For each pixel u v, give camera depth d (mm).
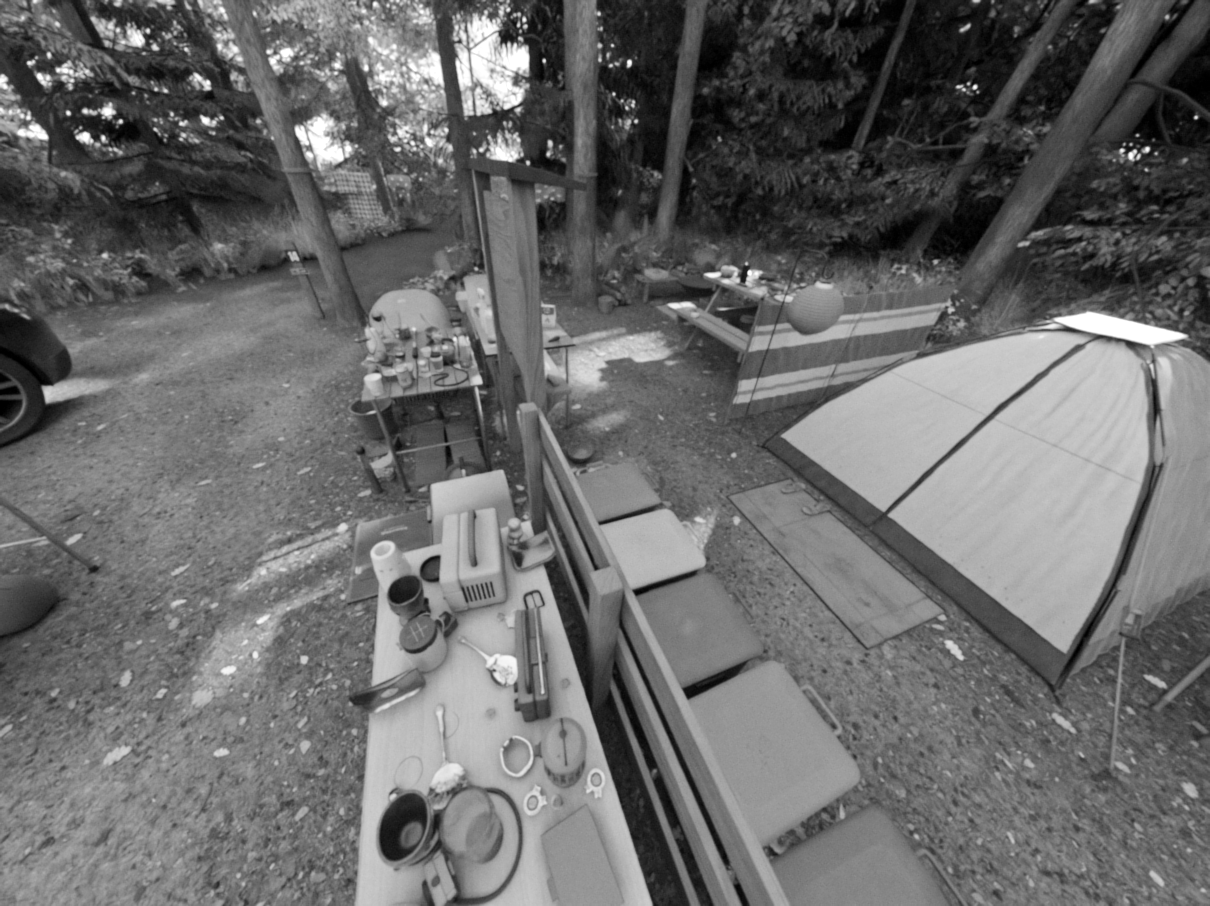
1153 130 6556
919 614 1818
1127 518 1465
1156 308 3368
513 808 732
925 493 2010
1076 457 1604
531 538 1229
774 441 2770
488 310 2522
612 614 870
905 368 2169
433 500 1788
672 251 7422
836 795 854
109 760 1321
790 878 744
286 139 3557
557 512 1425
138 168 5370
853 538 2180
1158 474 1420
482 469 2273
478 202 1771
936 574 1927
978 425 1885
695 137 9129
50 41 4214
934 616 1812
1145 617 1703
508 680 915
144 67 5568
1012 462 1754
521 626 896
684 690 1094
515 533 1213
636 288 5782
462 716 856
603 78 6939
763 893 510
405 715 855
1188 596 1872
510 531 1215
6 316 2652
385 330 2889
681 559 1333
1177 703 1522
